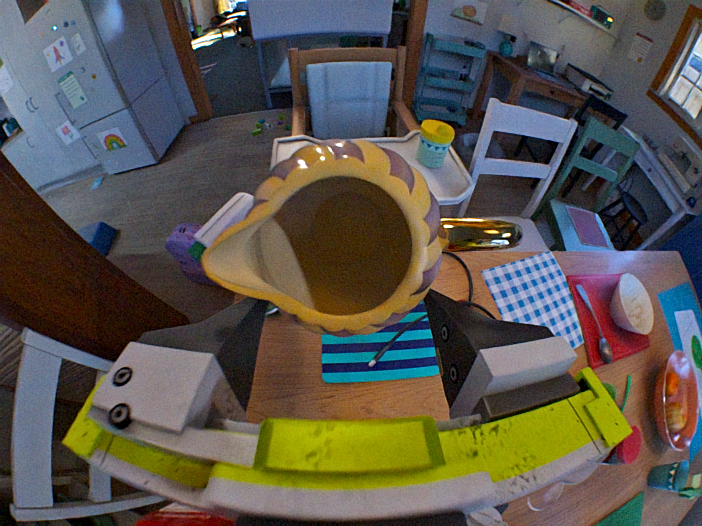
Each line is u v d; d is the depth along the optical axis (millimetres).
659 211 1180
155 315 834
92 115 1172
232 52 3619
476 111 2089
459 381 84
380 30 1543
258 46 1603
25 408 159
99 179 1736
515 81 1392
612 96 1407
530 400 62
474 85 1640
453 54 1683
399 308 95
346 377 362
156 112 1600
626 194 1130
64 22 489
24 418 149
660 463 194
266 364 370
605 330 381
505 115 590
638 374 325
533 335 78
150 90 1447
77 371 414
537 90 1395
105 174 1797
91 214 1522
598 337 375
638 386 311
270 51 3408
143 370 59
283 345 387
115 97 1133
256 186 1607
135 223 1457
